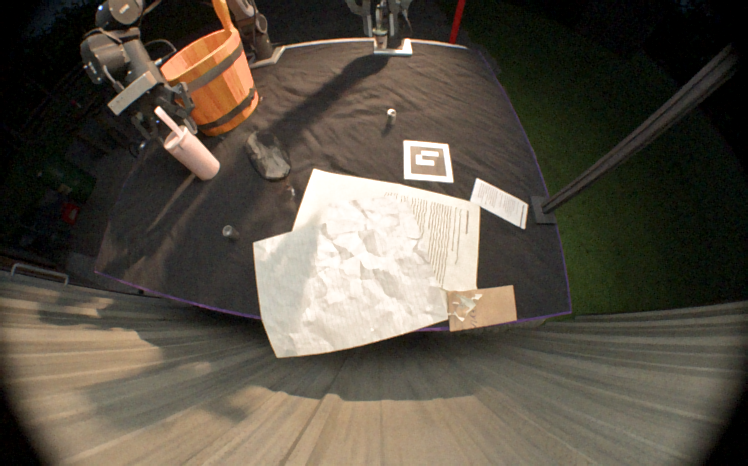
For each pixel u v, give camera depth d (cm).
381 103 47.5
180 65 35.0
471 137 43.4
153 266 33.3
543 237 34.7
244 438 16.5
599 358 32.5
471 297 30.8
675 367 13.8
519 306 30.4
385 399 33.1
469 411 26.3
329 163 40.9
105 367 16.3
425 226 35.8
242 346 58.5
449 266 33.3
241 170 41.2
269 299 31.6
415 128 44.2
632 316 60.9
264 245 34.9
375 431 22.6
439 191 38.3
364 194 38.2
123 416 10.5
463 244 34.5
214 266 33.5
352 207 37.2
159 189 40.7
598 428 12.3
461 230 35.5
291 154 42.1
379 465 15.4
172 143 29.0
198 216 37.4
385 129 44.1
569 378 28.2
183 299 31.1
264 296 31.7
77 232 135.2
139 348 29.0
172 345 39.1
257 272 33.2
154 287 31.6
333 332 30.0
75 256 123.1
